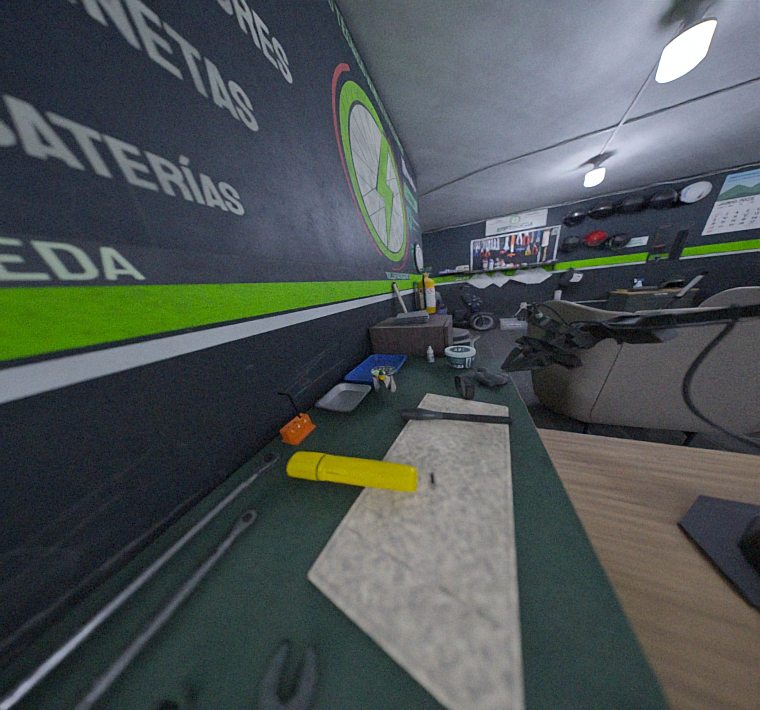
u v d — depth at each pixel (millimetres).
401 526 245
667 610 221
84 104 220
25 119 190
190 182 304
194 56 310
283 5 465
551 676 146
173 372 286
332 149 637
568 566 199
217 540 255
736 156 2085
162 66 277
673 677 186
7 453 182
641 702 134
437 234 3638
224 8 348
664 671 189
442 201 2402
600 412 989
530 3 715
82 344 218
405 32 757
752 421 827
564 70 972
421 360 776
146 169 262
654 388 875
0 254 179
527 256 3343
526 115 1225
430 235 3683
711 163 2185
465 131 1301
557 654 154
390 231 1139
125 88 247
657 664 192
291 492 307
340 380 673
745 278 2670
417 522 248
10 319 183
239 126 372
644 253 2878
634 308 2866
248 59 388
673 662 192
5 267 181
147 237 263
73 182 213
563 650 156
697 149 1855
